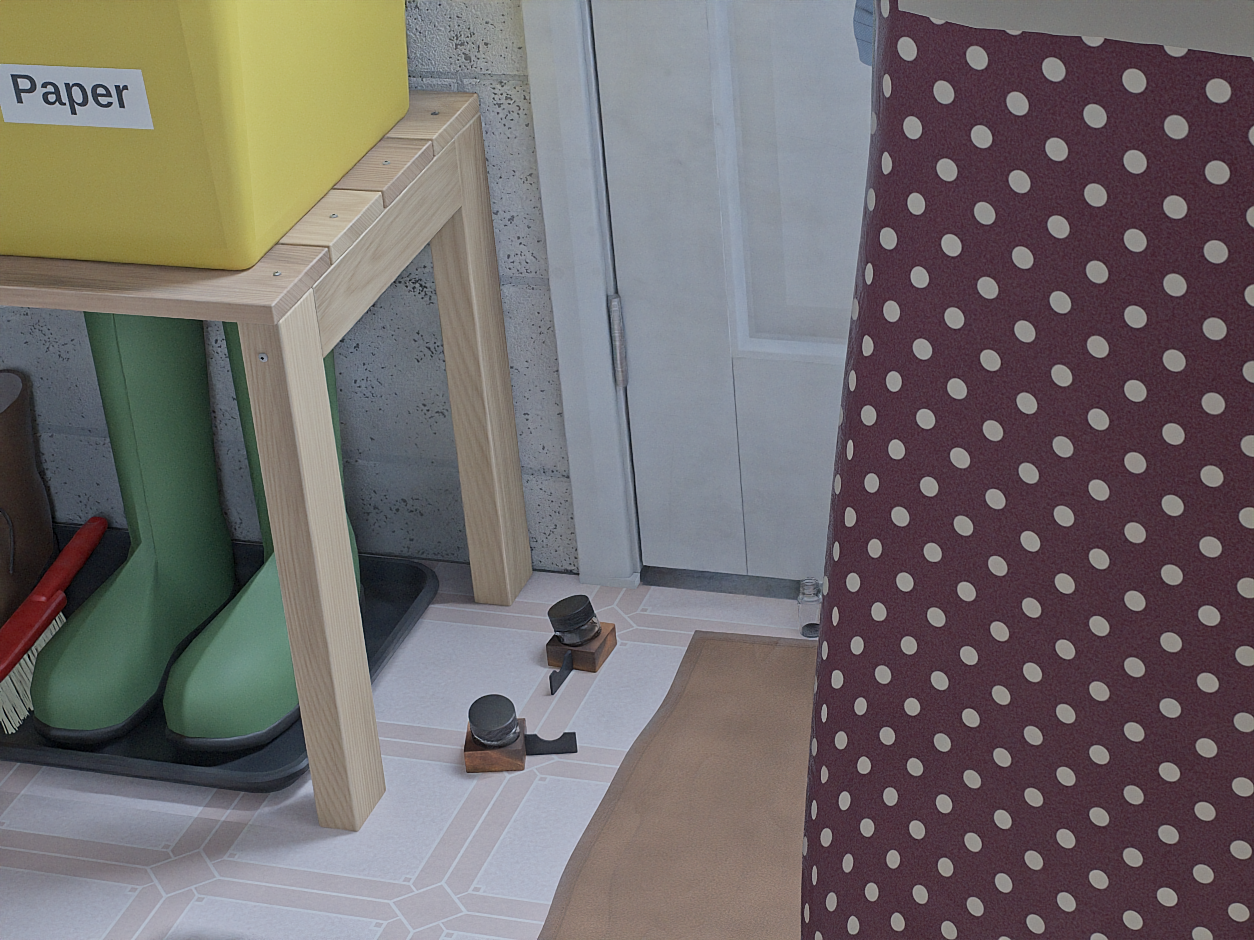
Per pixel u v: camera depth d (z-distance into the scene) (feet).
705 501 8.874
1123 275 3.586
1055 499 3.794
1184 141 3.467
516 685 8.618
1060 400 3.716
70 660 8.421
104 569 9.430
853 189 8.216
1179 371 3.619
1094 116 3.497
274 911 7.730
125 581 8.638
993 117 3.561
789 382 8.576
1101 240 3.576
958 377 3.775
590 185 8.421
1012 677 3.971
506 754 8.193
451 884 7.770
